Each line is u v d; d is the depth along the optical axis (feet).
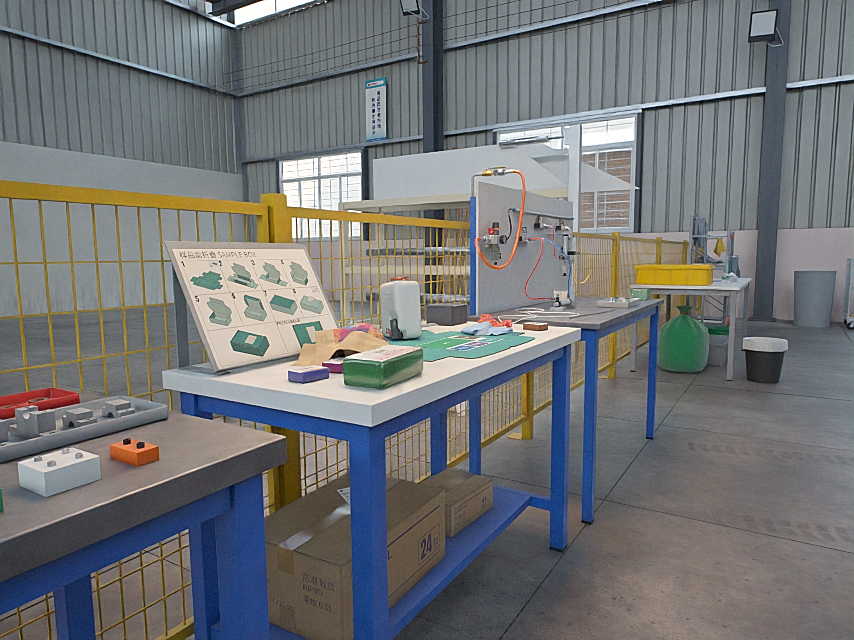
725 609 5.651
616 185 18.829
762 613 5.583
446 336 5.960
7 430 2.532
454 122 39.186
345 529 4.677
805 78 28.692
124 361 19.511
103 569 6.487
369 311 36.151
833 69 28.070
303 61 45.647
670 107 32.120
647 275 16.603
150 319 32.704
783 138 29.430
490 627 5.413
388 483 5.606
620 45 33.095
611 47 33.364
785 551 6.734
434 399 3.892
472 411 8.192
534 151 20.172
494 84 37.384
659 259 20.899
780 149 27.986
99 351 21.654
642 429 11.441
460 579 6.218
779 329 25.950
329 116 44.954
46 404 3.178
